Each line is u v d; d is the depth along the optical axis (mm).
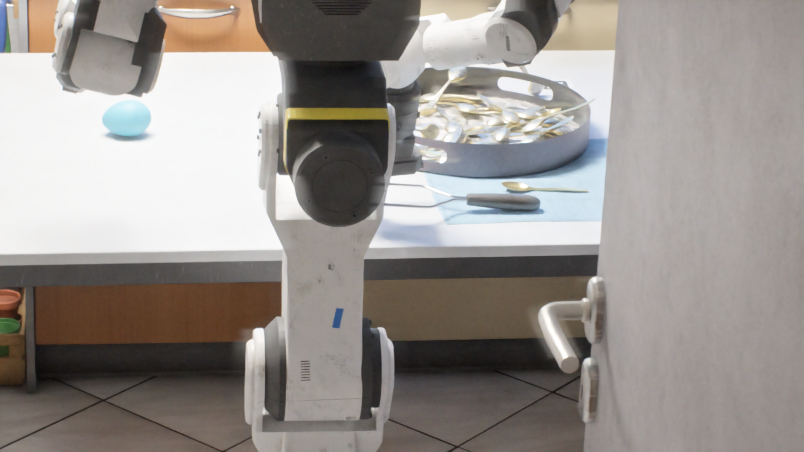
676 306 2119
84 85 3042
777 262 1798
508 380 4717
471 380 4710
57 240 3465
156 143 3843
